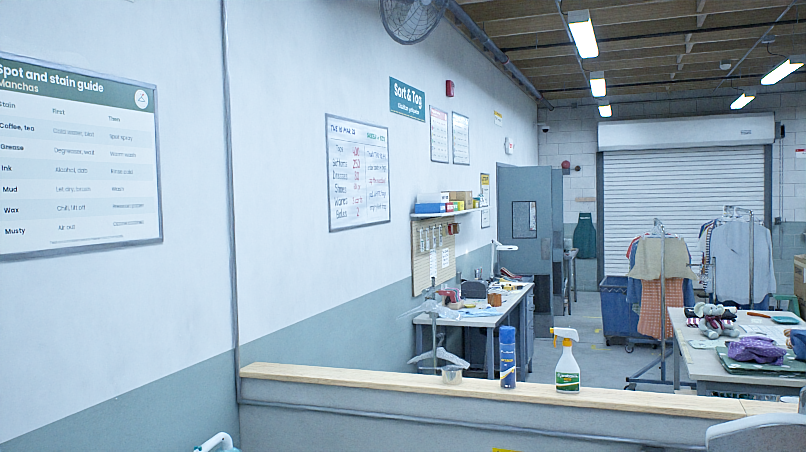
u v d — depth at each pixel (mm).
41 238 1734
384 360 4179
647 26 6377
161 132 2192
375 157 4040
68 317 1822
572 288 11362
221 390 2504
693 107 10546
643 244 5695
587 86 10081
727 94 10366
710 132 10062
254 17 2745
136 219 2070
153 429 2144
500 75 8097
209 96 2445
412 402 2352
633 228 10913
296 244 3080
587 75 8913
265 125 2823
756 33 6591
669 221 10713
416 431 2353
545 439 2193
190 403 2326
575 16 4421
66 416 1814
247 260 2682
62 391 1802
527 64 7988
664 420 2060
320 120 3330
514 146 8681
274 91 2897
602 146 10628
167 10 2224
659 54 7470
